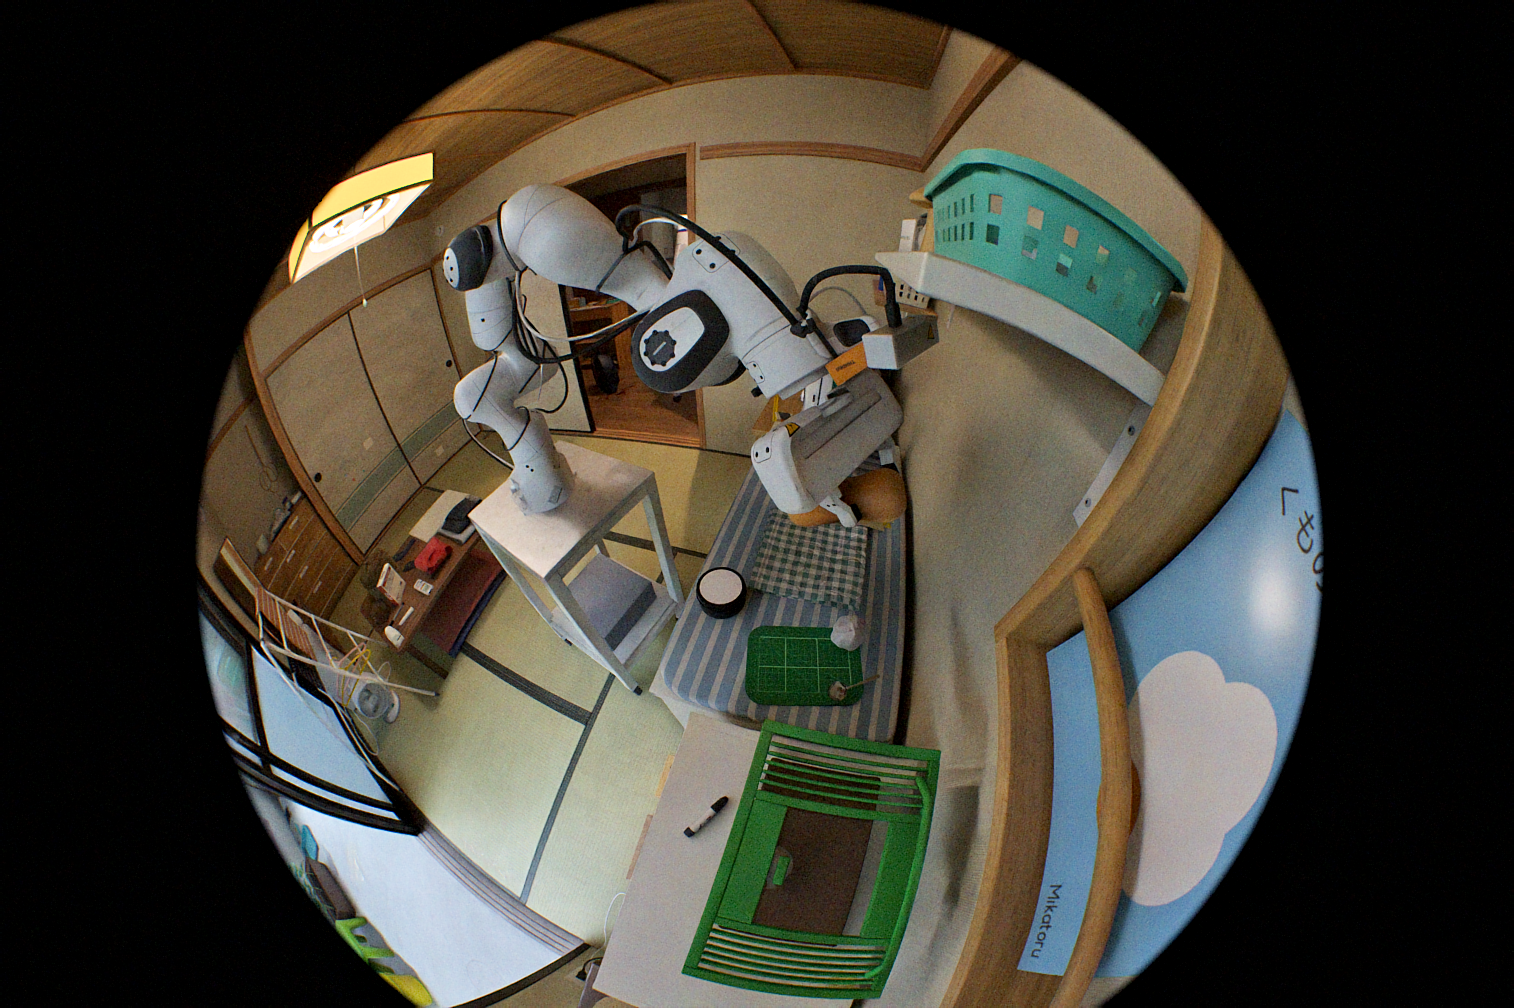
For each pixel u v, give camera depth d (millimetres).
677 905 246
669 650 537
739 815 216
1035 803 109
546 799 936
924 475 731
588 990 164
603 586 1179
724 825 315
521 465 675
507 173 789
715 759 365
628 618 1148
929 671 469
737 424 2076
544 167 824
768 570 631
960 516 482
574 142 720
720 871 186
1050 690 149
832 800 306
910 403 996
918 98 391
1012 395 333
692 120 684
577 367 2010
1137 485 81
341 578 1354
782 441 274
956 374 559
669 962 192
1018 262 91
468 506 1317
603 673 1293
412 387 1667
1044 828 99
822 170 859
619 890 757
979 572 384
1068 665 140
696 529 1804
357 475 1388
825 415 304
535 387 601
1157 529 87
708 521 1842
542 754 1047
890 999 128
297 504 838
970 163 64
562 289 1556
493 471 2173
